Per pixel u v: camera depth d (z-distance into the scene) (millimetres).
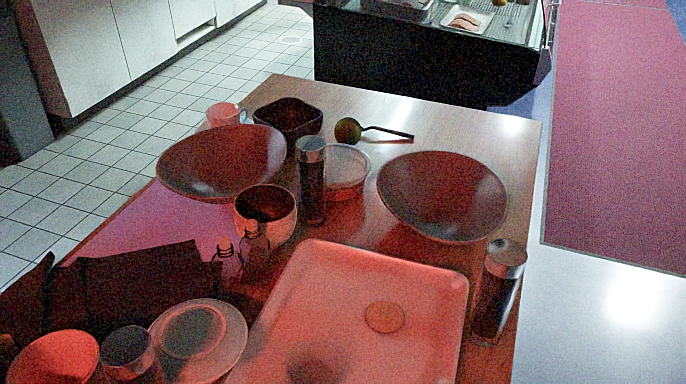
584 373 1587
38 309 608
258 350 590
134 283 666
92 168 2420
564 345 1668
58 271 687
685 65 3449
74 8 2452
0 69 2229
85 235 2052
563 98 3042
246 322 630
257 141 877
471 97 2216
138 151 2541
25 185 2309
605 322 1744
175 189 732
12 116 2341
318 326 622
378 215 796
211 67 3338
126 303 639
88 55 2596
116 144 2589
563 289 1859
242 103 1080
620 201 2264
